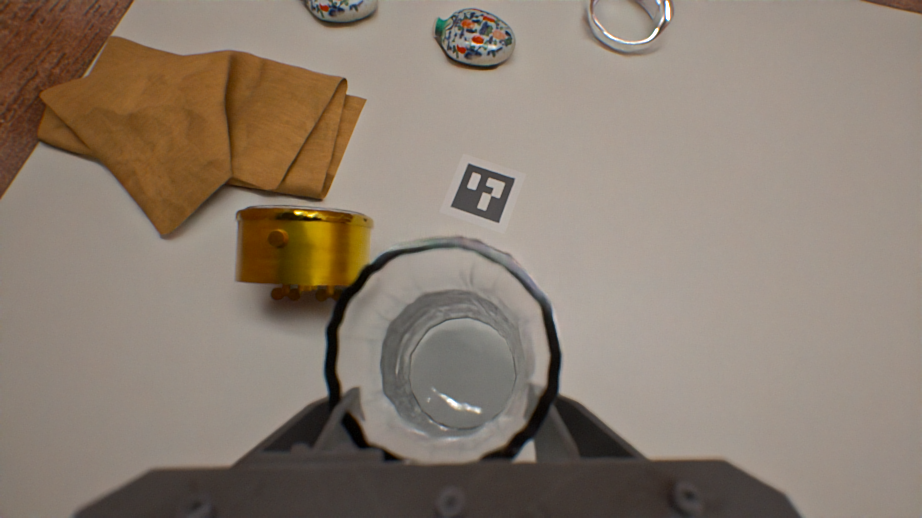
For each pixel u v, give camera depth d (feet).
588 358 1.073
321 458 0.278
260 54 1.331
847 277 1.122
